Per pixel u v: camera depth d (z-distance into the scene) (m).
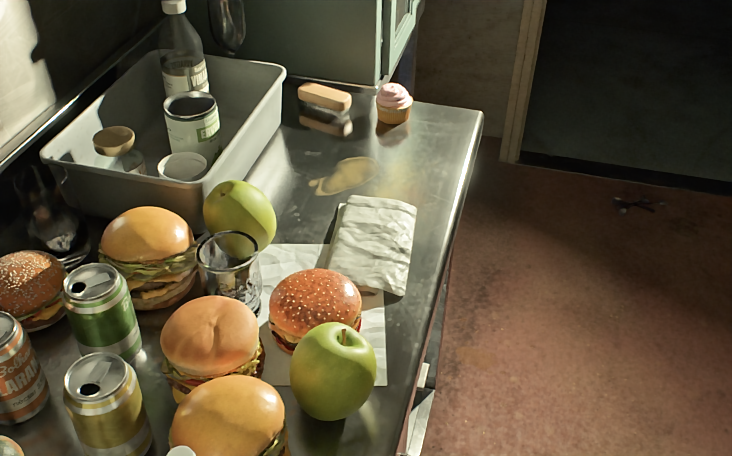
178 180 0.972
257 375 0.770
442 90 2.631
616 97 3.146
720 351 2.044
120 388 0.656
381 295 0.909
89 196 0.984
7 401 0.720
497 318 2.126
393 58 1.357
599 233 2.434
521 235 2.419
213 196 0.926
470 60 2.532
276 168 1.119
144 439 0.709
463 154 1.157
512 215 2.500
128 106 1.145
